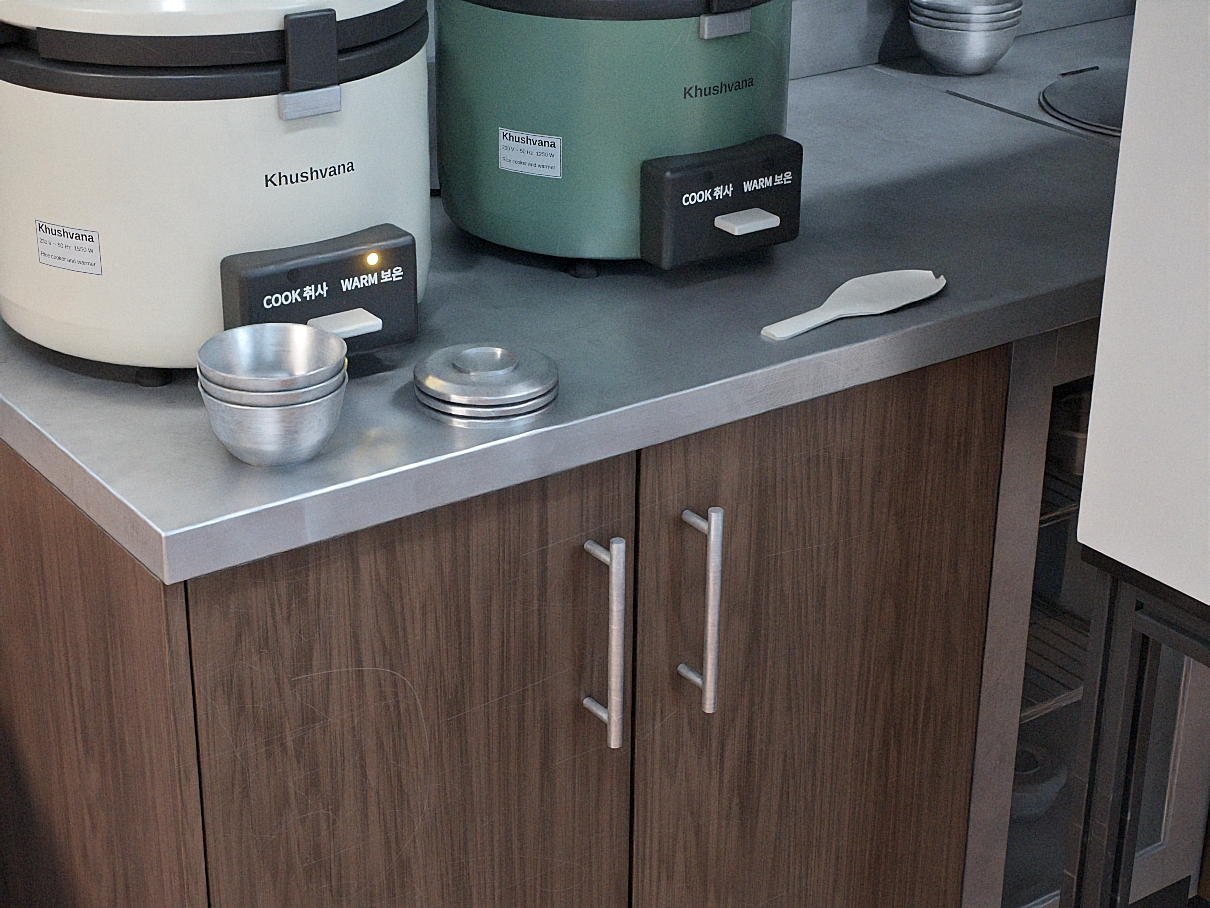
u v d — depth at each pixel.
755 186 1.916
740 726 1.910
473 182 1.953
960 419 1.937
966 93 2.480
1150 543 1.796
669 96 1.871
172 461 1.595
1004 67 2.593
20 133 1.657
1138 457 1.784
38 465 1.664
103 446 1.617
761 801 1.960
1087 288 1.959
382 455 1.608
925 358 1.869
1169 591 1.801
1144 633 1.848
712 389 1.739
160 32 1.585
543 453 1.662
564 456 1.675
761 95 1.930
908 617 1.989
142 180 1.633
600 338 1.818
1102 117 2.367
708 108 1.891
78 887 1.829
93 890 1.798
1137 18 1.678
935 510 1.960
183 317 1.677
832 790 2.012
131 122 1.615
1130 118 1.706
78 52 1.600
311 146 1.655
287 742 1.629
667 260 1.890
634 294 1.910
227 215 1.649
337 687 1.638
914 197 2.156
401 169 1.738
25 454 1.683
